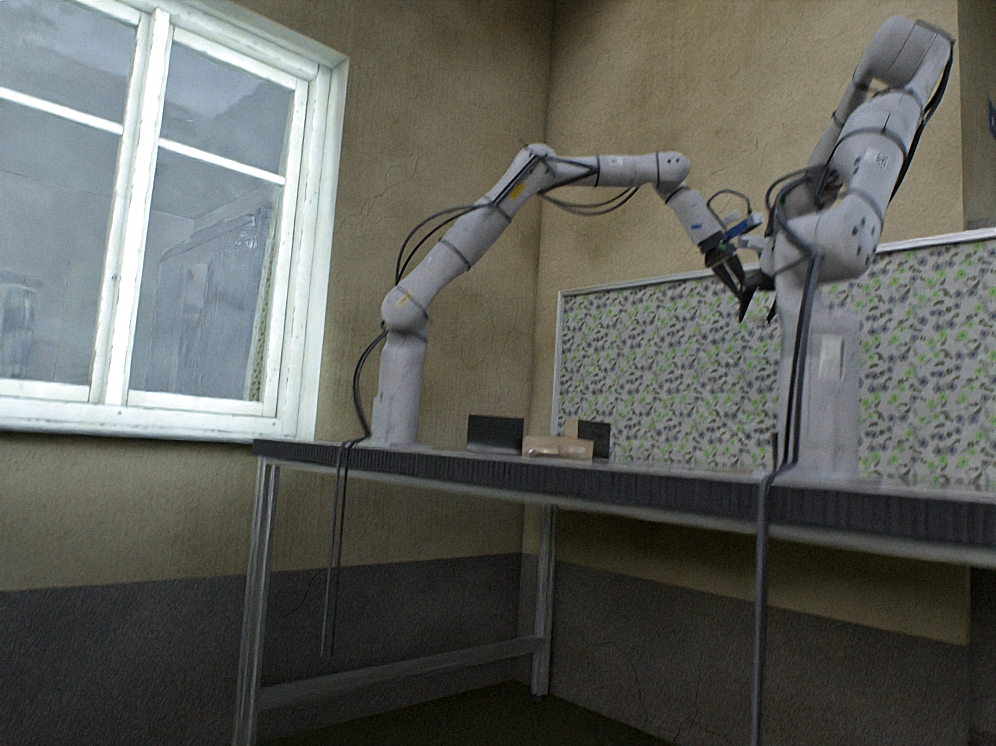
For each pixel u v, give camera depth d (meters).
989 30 2.125
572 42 2.910
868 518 0.731
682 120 2.466
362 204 2.323
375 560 2.308
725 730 2.085
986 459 1.656
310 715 2.127
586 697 2.463
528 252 2.858
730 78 2.345
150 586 1.830
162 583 1.851
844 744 1.844
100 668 1.741
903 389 1.807
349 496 2.250
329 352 2.220
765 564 0.768
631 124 2.631
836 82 2.079
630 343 2.452
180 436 1.860
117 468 1.787
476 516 2.615
